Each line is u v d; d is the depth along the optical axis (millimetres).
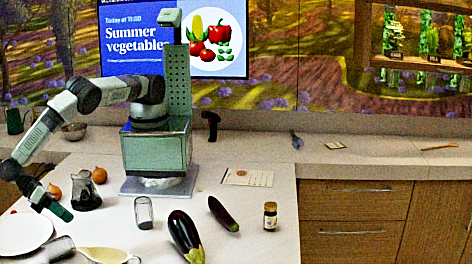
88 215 1343
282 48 2020
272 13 1964
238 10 1722
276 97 2113
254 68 2076
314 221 1882
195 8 1742
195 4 1736
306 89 2076
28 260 1063
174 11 1408
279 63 2049
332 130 2129
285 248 1166
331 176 1775
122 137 1459
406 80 1979
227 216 1278
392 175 1734
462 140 1986
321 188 1817
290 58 2032
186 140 1480
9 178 976
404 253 1888
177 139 1446
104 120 2287
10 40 2194
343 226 1873
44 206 993
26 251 1074
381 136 2075
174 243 1199
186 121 1549
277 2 1941
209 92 2152
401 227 1836
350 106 2074
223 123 2197
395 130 2078
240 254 1144
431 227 1816
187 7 1745
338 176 1771
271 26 1988
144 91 1396
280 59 2041
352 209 1835
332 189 1769
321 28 1956
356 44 1881
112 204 1425
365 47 1733
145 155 1474
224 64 1815
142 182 1546
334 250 1927
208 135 2126
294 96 2098
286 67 2051
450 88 1952
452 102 1976
